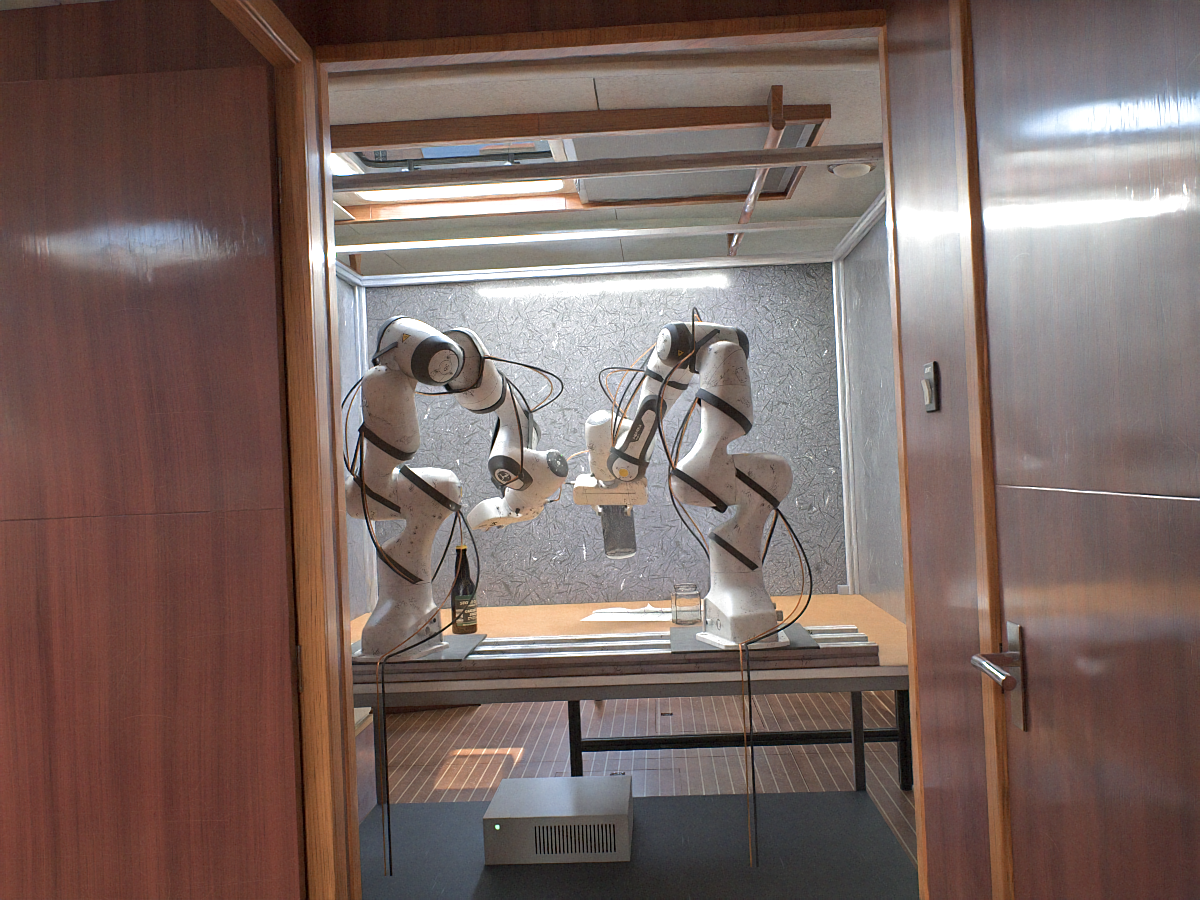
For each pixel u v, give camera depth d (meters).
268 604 1.471
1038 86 0.970
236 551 1.474
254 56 1.619
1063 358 0.940
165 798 1.475
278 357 1.475
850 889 2.319
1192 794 0.743
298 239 1.503
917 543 1.513
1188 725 0.744
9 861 1.485
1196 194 0.700
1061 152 0.923
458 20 1.603
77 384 1.488
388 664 2.049
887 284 2.478
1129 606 0.829
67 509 1.487
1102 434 0.865
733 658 2.021
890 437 2.521
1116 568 0.850
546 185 2.862
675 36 1.575
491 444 2.360
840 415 3.033
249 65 1.619
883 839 2.609
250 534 1.473
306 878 1.601
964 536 1.277
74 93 1.493
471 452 3.110
